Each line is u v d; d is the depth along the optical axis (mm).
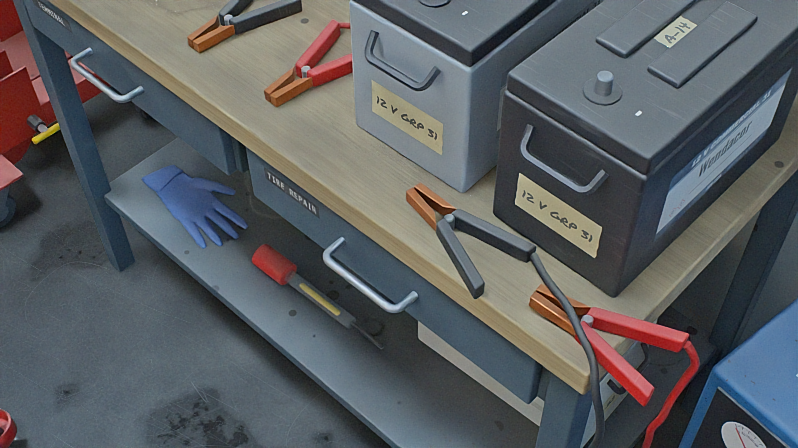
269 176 1295
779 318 1329
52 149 2345
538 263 1086
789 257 1665
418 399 1662
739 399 1268
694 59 990
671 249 1123
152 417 1899
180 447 1860
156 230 1895
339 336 1741
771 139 1197
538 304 1054
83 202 2240
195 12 1393
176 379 1951
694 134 972
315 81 1287
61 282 2101
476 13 1050
